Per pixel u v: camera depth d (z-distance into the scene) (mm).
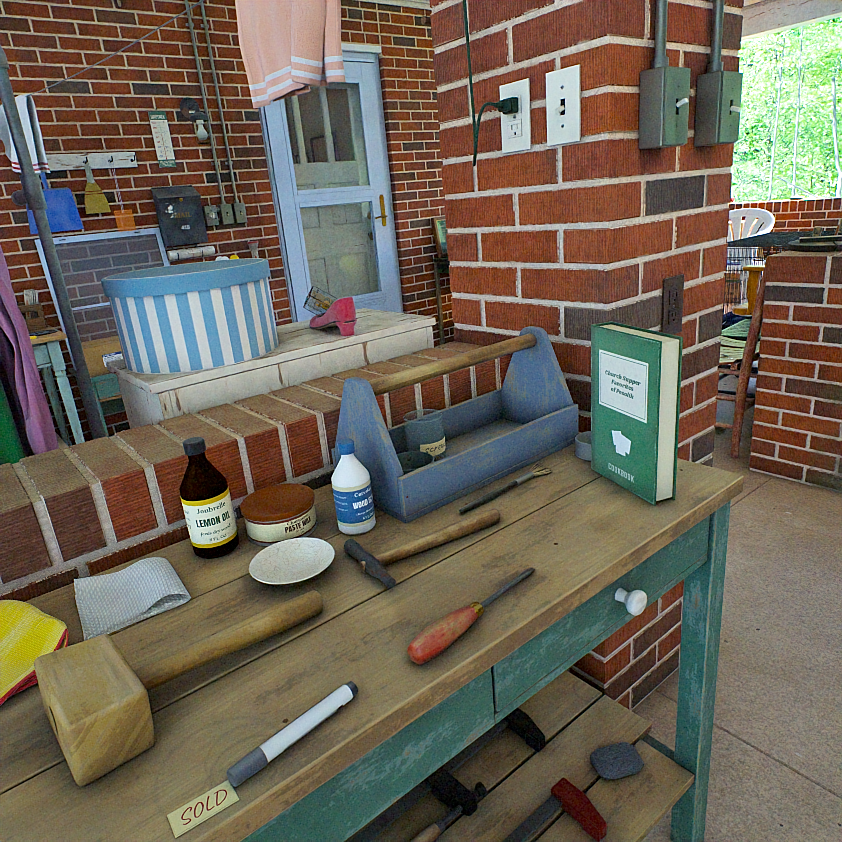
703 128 1164
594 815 1028
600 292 1123
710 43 1154
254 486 1001
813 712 1457
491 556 802
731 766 1344
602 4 978
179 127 3744
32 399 1000
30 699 631
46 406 1019
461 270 1388
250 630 657
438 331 5318
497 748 1201
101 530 868
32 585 827
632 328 906
